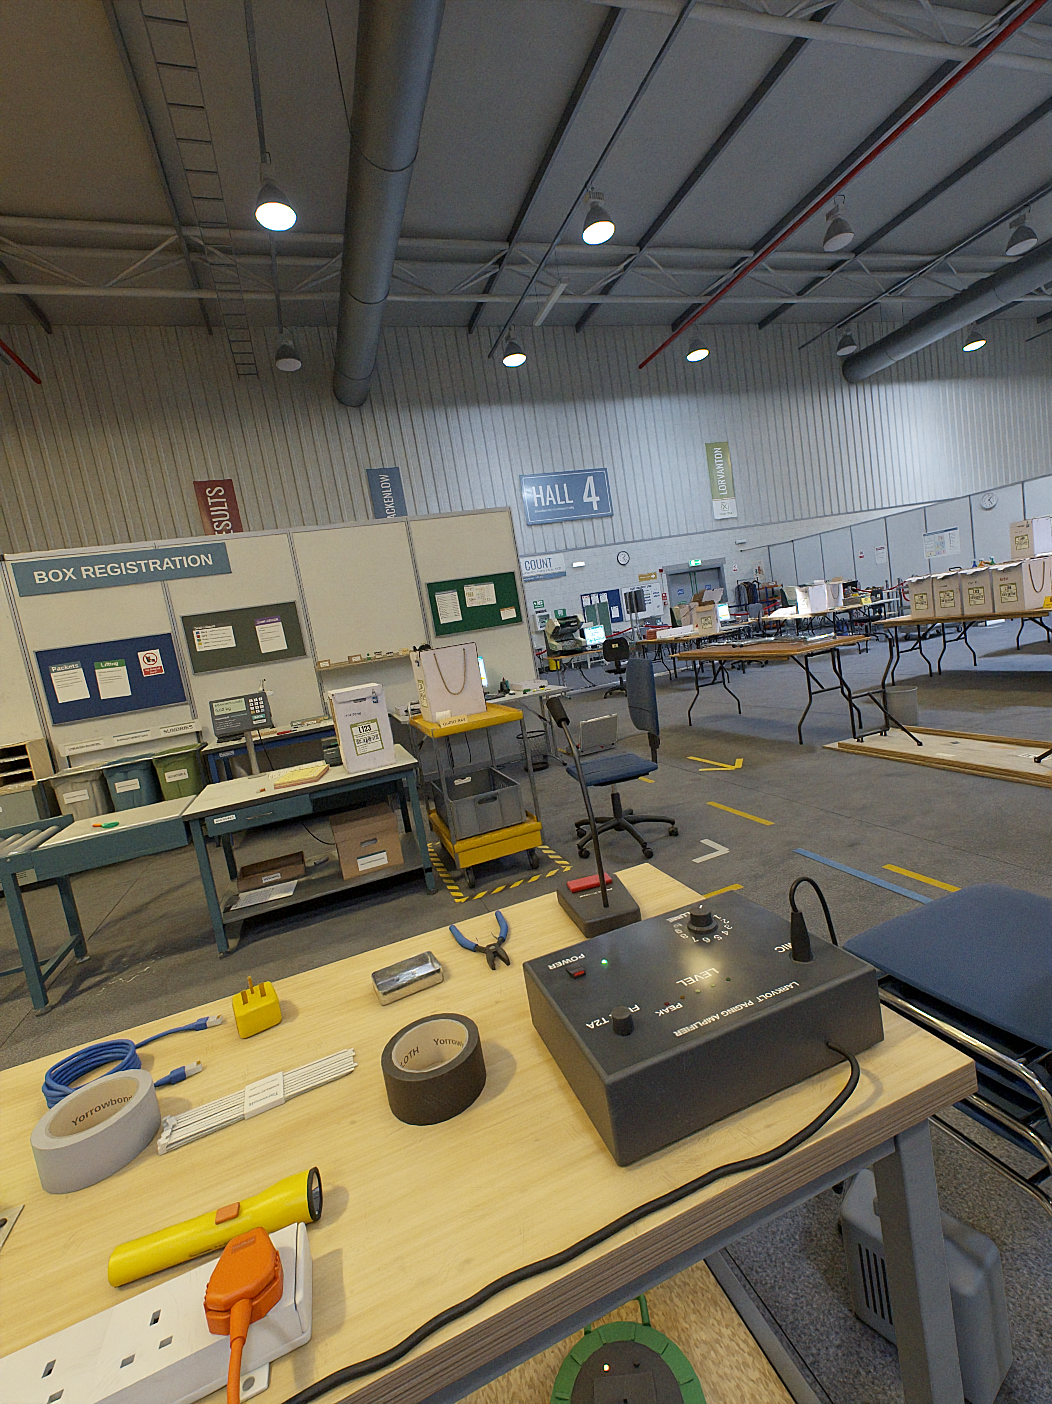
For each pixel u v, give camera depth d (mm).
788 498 19242
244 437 14185
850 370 19377
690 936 718
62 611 4926
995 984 971
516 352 13654
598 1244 475
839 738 5022
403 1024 786
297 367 12461
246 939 3114
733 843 3281
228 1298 424
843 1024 600
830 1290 1176
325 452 14788
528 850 3378
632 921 918
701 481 18164
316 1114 658
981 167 13012
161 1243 513
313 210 10887
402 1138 607
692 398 17971
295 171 9985
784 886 2727
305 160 9804
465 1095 629
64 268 11366
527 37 8418
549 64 8866
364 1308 459
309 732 4834
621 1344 930
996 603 5666
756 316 18055
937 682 6618
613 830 3773
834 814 3451
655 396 17579
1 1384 421
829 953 643
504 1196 527
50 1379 418
